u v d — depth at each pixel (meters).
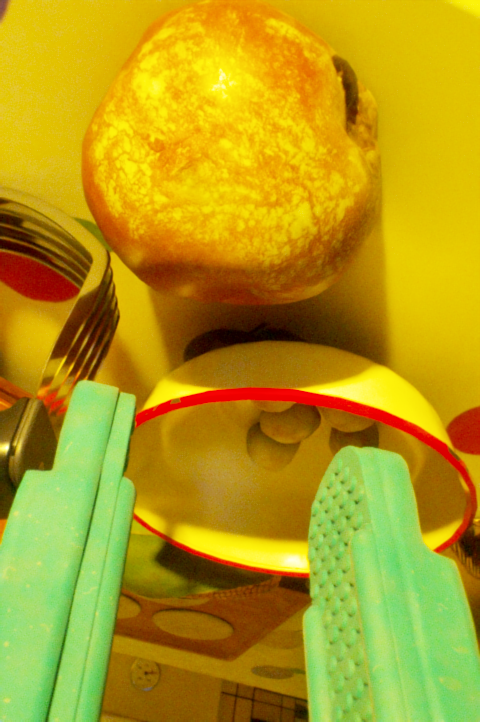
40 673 0.081
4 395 0.373
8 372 0.385
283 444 0.372
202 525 0.396
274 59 0.192
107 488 0.106
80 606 0.090
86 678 0.083
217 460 0.399
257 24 0.195
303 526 0.405
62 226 0.267
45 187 0.280
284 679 0.785
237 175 0.194
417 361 0.332
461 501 0.323
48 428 0.223
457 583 0.111
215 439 0.392
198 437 0.387
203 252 0.208
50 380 0.225
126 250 0.226
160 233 0.209
